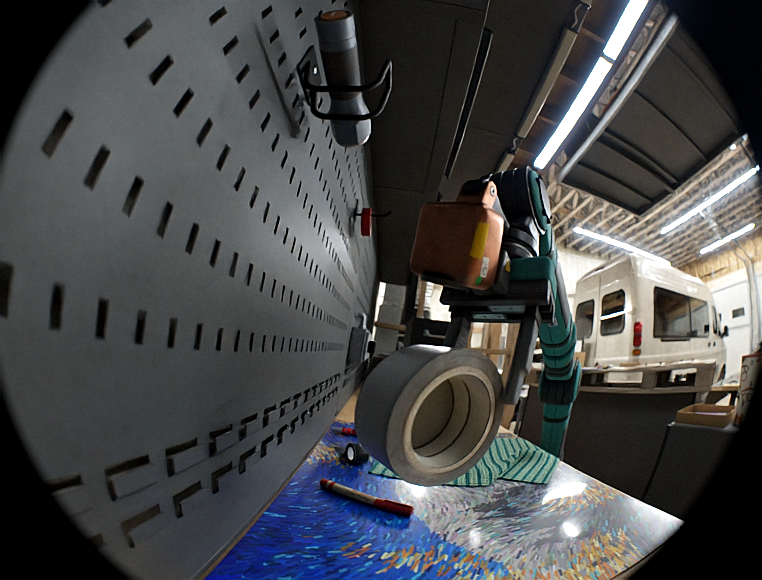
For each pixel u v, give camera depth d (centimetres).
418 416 22.5
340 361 72.4
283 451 30.7
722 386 68.3
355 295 84.3
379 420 17.1
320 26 13.2
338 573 13.0
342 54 15.9
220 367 16.8
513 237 26.5
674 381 94.9
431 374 18.0
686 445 34.9
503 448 54.8
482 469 40.8
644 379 104.2
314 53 21.0
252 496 20.0
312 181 31.4
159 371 10.4
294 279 31.0
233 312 18.5
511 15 41.7
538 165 182.4
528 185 27.8
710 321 206.7
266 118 31.1
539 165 182.0
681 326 463.3
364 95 49.3
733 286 224.4
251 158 17.3
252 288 21.2
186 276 12.8
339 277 56.7
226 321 17.6
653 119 82.9
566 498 24.0
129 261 8.3
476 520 23.9
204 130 20.2
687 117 58.3
